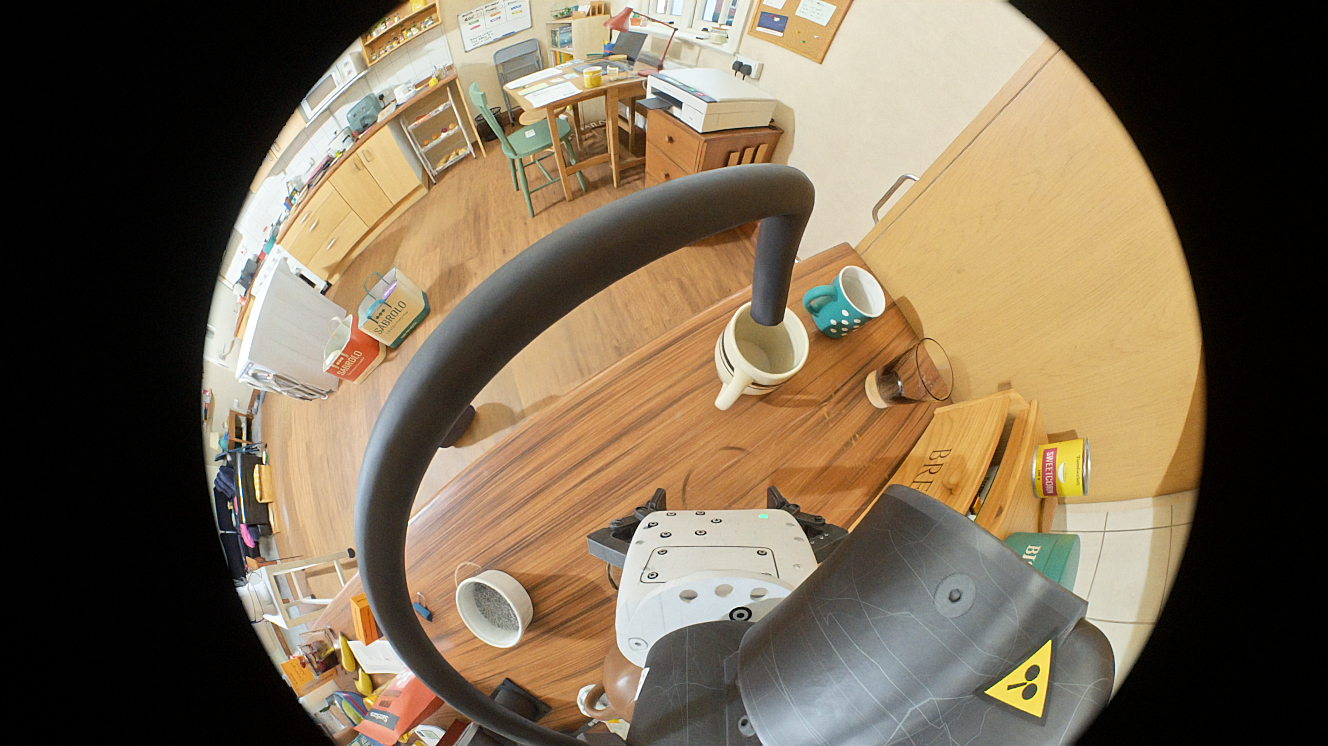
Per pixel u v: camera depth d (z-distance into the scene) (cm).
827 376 36.1
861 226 90.7
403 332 100.6
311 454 69.5
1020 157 9.7
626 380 31.8
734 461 32.1
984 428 24.8
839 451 34.4
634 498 29.6
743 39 53.3
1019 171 11.1
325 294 87.4
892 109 45.5
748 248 147.2
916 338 41.0
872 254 39.9
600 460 29.7
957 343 34.5
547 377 117.2
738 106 64.3
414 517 23.5
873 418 36.2
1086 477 11.3
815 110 66.3
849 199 86.5
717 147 79.6
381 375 98.0
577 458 29.3
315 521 60.0
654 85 64.5
